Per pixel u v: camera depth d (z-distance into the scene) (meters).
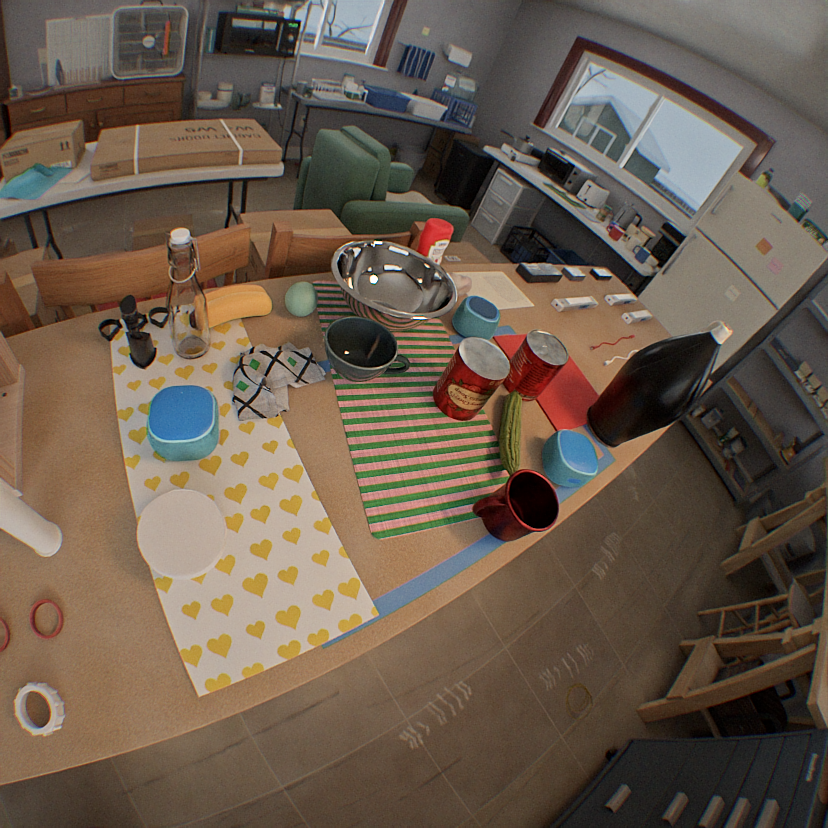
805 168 1.345
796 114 1.222
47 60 1.253
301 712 0.924
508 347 0.791
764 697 0.904
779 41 0.745
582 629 1.346
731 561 1.746
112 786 0.577
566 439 0.596
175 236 0.379
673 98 1.945
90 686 0.256
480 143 3.667
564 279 1.142
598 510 1.751
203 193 2.375
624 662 1.293
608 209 2.375
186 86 2.082
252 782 0.743
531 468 0.619
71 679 0.251
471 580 0.473
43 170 0.888
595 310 1.086
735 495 2.197
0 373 0.357
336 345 0.602
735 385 2.179
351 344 0.621
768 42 0.818
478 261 1.885
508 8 2.478
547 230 3.409
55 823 0.422
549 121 2.951
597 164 2.663
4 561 0.281
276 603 0.383
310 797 0.761
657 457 2.177
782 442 1.897
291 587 0.399
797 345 1.810
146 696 0.276
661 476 2.081
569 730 1.069
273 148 1.269
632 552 1.660
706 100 1.701
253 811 0.684
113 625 0.305
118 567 0.342
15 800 0.404
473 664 1.162
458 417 0.619
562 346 0.664
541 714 1.093
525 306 0.933
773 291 1.426
